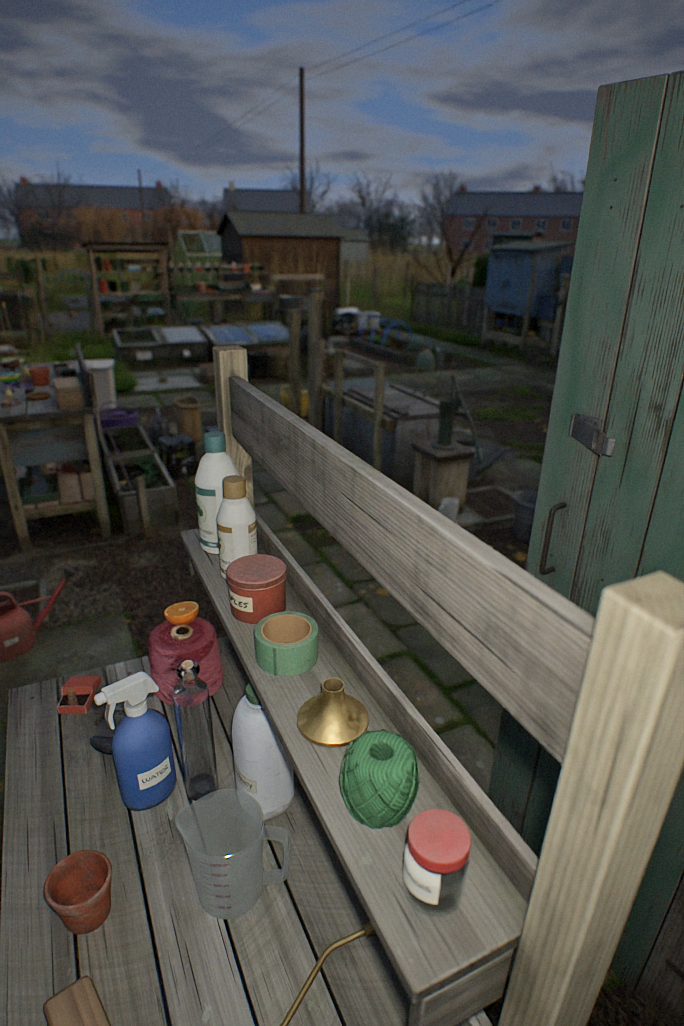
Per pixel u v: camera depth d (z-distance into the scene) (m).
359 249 25.069
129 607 2.996
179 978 0.778
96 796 1.038
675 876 1.273
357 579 3.290
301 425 0.860
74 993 0.717
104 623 2.863
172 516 3.822
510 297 9.872
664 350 1.052
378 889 0.555
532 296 9.539
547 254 9.361
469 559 0.522
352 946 0.821
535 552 1.398
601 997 1.449
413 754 0.614
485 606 0.512
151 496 3.712
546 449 1.308
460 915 0.534
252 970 0.790
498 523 3.976
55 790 1.046
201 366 7.762
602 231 1.093
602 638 0.377
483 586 0.510
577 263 1.149
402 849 0.594
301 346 5.581
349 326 11.587
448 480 3.817
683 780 1.209
